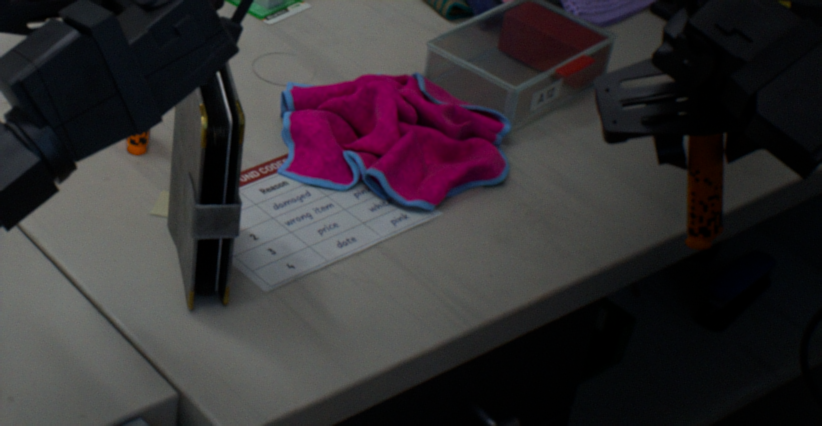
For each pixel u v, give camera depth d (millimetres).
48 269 1337
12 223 795
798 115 933
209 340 1272
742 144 1114
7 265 1339
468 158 1501
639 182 1504
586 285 1380
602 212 1458
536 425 1498
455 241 1406
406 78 1573
